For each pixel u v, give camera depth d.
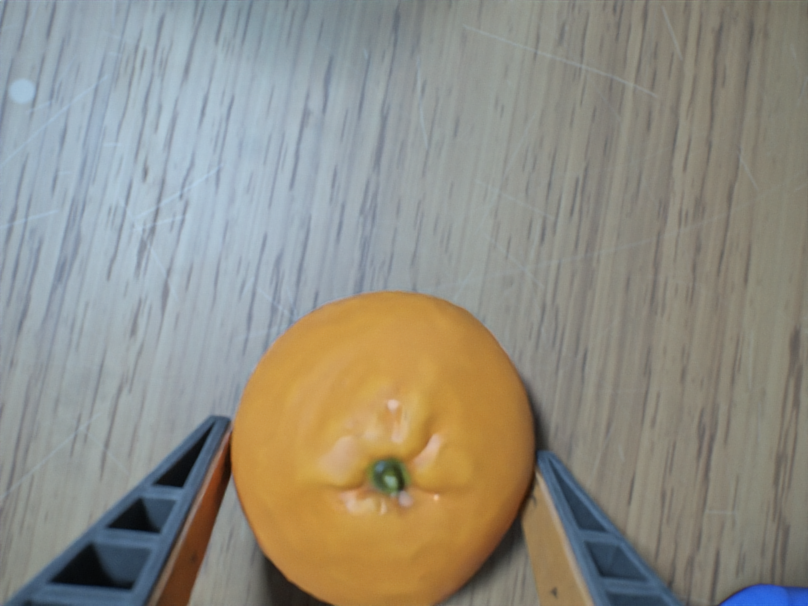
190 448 0.108
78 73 0.145
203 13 0.147
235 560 0.139
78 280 0.142
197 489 0.098
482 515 0.098
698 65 0.152
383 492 0.093
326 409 0.096
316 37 0.148
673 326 0.148
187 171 0.145
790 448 0.147
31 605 0.075
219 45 0.147
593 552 0.100
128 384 0.141
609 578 0.092
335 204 0.146
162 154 0.145
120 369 0.141
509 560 0.142
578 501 0.110
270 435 0.100
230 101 0.146
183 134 0.145
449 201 0.147
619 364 0.147
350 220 0.146
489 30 0.150
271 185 0.145
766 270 0.150
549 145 0.149
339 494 0.093
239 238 0.144
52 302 0.141
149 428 0.140
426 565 0.096
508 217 0.148
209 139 0.145
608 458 0.145
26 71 0.144
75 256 0.142
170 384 0.141
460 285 0.146
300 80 0.147
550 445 0.145
